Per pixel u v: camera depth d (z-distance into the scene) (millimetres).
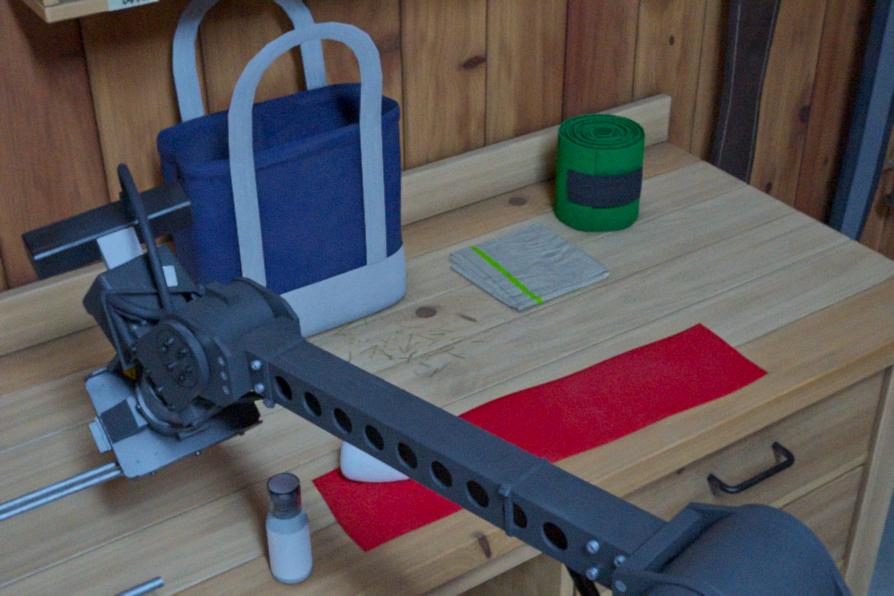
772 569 581
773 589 575
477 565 1153
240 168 1253
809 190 2123
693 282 1502
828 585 596
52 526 1153
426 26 1528
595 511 645
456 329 1421
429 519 1155
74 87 1312
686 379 1335
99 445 969
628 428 1266
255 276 1322
